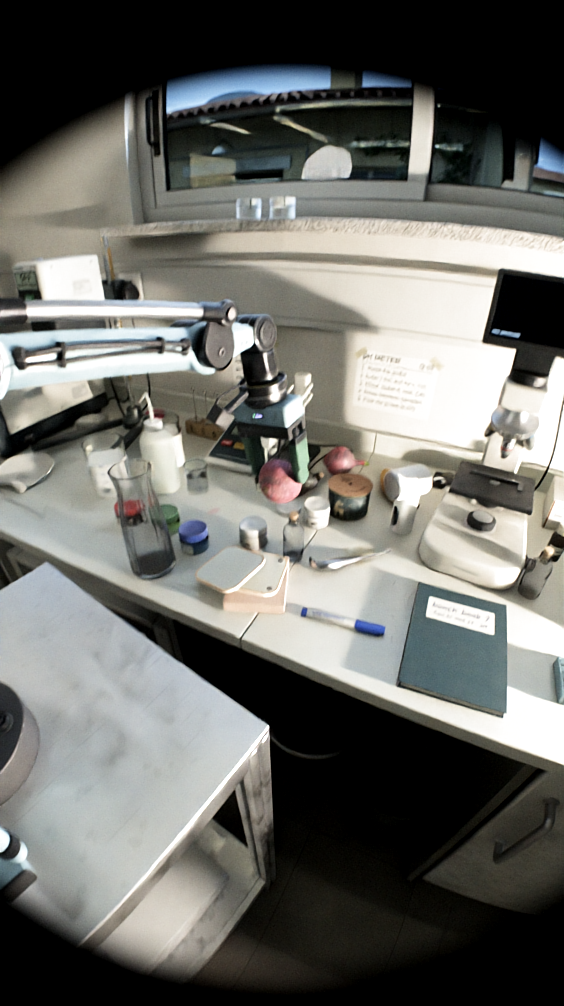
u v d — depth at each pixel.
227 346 0.449
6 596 0.625
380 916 0.962
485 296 0.806
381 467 1.068
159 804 0.398
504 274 0.545
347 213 0.901
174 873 0.856
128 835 0.372
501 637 0.610
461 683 0.547
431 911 0.965
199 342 0.435
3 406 1.027
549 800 0.558
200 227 0.908
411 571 0.748
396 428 1.104
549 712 0.522
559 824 0.588
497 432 0.663
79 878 0.335
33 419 1.123
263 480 0.644
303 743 1.368
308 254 0.953
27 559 0.987
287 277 0.964
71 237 1.202
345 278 0.909
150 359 0.400
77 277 0.847
